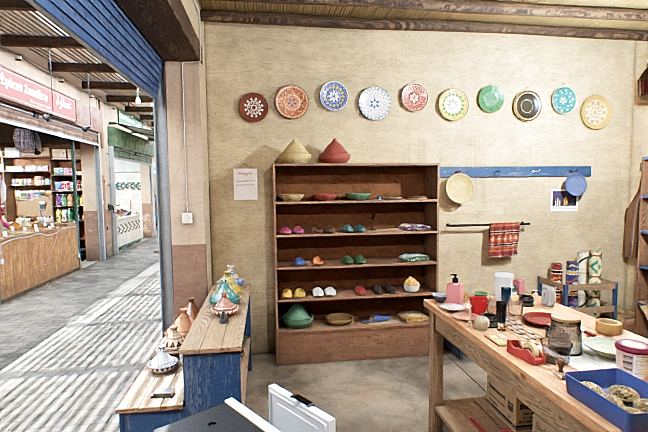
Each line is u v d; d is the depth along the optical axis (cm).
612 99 421.3
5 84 559.4
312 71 378.7
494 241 403.6
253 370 354.7
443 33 392.7
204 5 337.1
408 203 399.0
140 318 500.4
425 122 396.5
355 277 397.2
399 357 378.2
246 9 345.0
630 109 424.8
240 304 289.2
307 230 387.6
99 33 217.2
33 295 615.3
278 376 343.0
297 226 369.8
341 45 380.6
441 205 404.6
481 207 410.4
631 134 427.0
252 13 346.4
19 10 470.3
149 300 580.6
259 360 375.1
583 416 129.1
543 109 411.9
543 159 415.7
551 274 414.5
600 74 417.5
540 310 234.6
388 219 397.5
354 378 337.9
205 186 351.0
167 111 336.0
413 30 371.7
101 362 375.0
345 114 385.6
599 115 419.2
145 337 436.8
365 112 385.1
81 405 300.7
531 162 414.2
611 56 417.7
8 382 338.8
